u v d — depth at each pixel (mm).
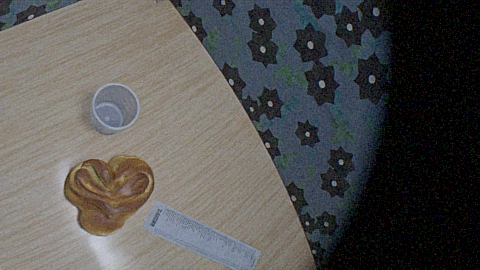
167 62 662
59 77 649
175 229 492
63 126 600
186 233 486
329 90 365
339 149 350
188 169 548
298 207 461
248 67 558
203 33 665
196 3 654
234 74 605
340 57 331
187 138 579
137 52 674
